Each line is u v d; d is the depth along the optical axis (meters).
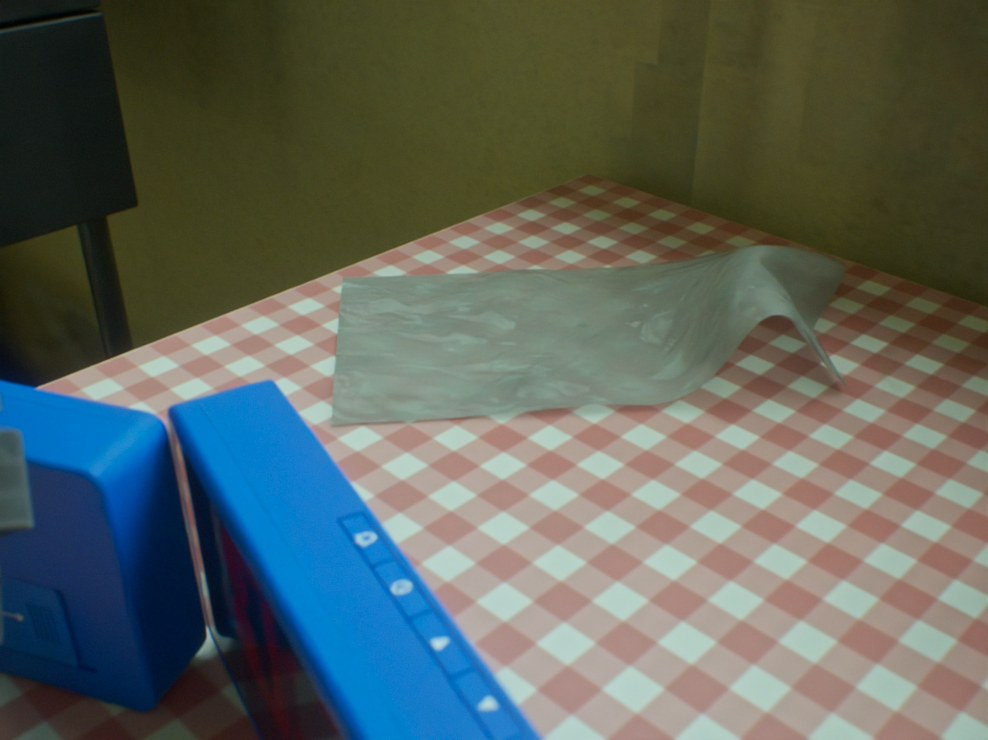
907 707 0.284
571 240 0.533
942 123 0.489
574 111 0.639
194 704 0.283
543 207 0.569
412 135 0.751
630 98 0.607
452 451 0.381
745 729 0.277
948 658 0.299
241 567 0.229
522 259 0.514
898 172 0.512
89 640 0.270
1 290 1.486
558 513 0.352
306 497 0.231
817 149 0.537
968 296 0.511
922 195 0.508
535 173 0.681
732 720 0.280
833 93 0.520
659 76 0.587
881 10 0.489
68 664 0.278
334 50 0.776
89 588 0.259
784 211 0.564
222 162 0.944
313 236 0.887
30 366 1.521
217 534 0.245
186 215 1.028
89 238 0.745
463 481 0.366
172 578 0.273
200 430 0.253
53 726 0.277
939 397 0.413
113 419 0.256
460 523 0.347
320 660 0.192
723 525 0.347
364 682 0.188
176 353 0.437
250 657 0.250
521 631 0.306
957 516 0.352
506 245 0.528
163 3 0.914
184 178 1.003
